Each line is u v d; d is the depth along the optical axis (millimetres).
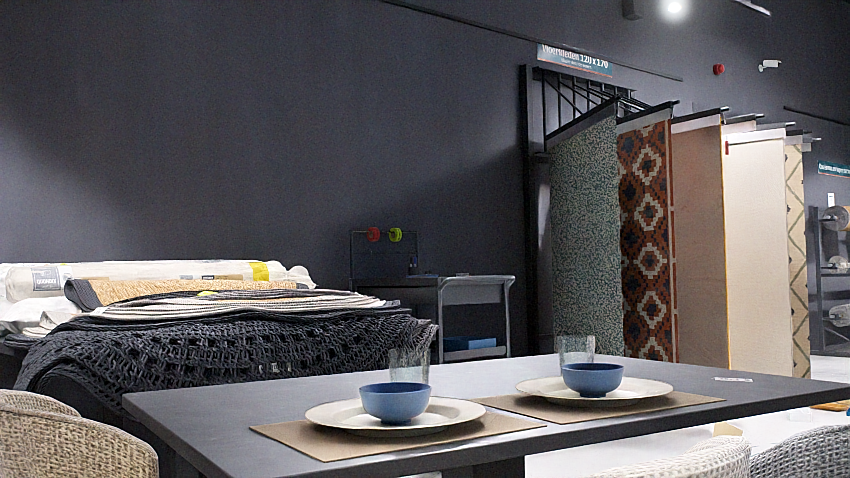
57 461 1075
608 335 4337
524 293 5405
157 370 2159
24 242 3327
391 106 4696
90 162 3523
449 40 5040
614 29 6256
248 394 1523
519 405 1320
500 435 1100
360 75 4553
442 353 3760
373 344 2573
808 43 8708
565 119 5791
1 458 1112
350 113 4493
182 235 3794
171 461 2612
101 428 1075
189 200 3825
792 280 5385
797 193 5383
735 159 5280
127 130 3640
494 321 5197
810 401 1401
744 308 5224
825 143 8890
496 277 3931
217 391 1571
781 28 8272
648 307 4563
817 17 8904
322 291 2973
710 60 7248
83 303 2946
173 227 3765
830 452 960
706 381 1564
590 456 4061
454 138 5030
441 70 4982
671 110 4365
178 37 3826
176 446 1144
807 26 8711
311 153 4305
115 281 3109
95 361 2096
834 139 9064
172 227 3762
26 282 2953
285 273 3718
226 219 3951
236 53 4030
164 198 3742
